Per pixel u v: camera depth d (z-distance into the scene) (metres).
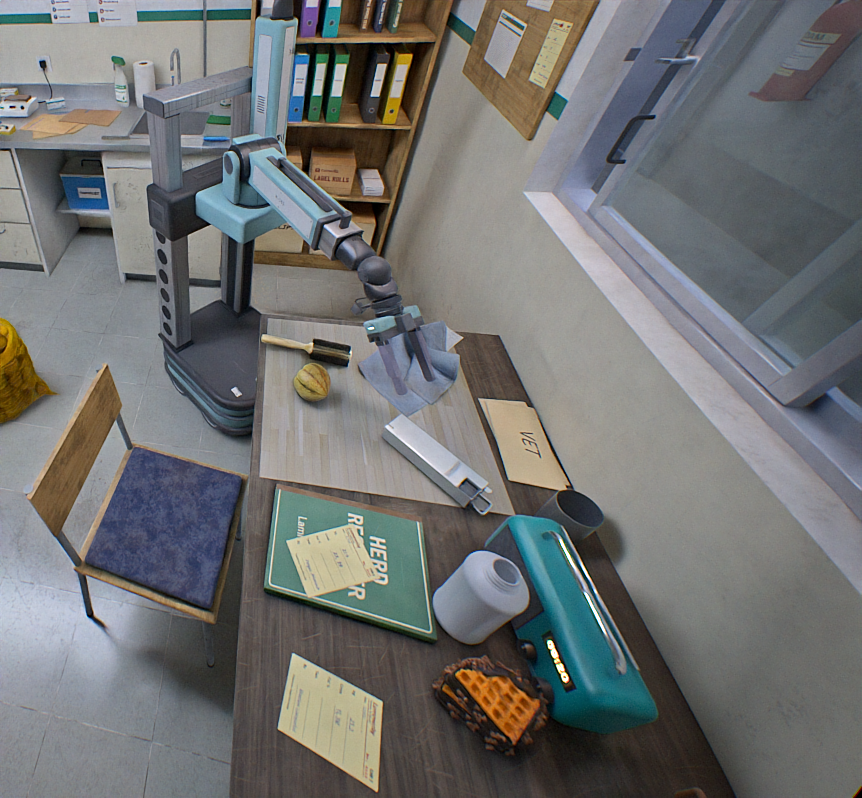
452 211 1.805
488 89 1.563
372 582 0.892
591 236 1.146
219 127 2.314
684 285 0.911
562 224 1.196
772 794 0.661
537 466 1.066
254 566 0.944
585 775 0.720
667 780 0.716
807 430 0.714
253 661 0.828
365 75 2.313
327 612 0.877
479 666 0.740
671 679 0.797
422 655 0.824
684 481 0.797
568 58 1.173
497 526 0.978
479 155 1.616
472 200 1.641
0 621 1.534
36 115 2.585
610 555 0.932
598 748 0.739
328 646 0.839
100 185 2.786
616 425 0.936
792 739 0.644
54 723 1.341
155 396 2.197
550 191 1.316
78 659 1.446
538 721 0.713
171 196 1.545
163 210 1.580
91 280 2.886
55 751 1.299
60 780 1.259
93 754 1.290
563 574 0.775
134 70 2.475
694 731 0.753
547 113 1.249
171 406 2.149
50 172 2.816
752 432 0.745
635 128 3.597
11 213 2.638
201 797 1.222
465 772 0.722
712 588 0.748
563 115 1.192
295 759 0.737
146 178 2.332
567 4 1.193
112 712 1.350
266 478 1.085
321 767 0.730
